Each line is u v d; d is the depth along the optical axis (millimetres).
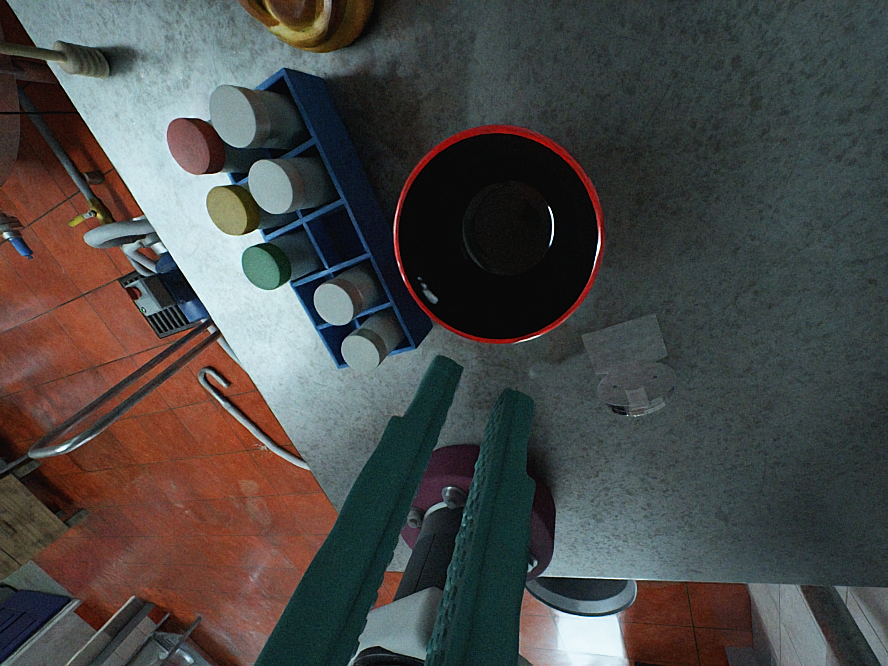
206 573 2962
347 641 67
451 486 366
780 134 221
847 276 246
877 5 189
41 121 1304
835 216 233
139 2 277
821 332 265
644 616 1849
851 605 483
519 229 273
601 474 373
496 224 275
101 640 3343
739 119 223
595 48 224
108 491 2718
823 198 230
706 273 266
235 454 2090
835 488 317
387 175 290
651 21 213
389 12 242
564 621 2040
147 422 2164
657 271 273
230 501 2344
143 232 985
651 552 406
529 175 249
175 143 230
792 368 281
